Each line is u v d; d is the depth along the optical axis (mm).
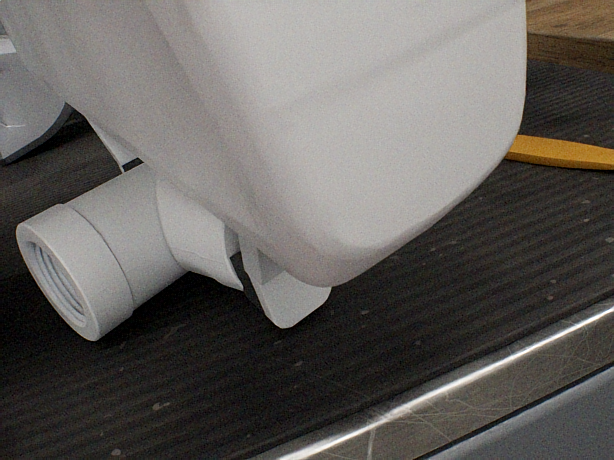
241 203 65
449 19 53
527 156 180
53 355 146
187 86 60
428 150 57
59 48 115
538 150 180
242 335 134
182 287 163
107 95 98
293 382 115
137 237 140
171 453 105
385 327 124
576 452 131
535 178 171
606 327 115
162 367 130
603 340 116
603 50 311
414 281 137
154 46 63
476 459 118
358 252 56
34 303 178
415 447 110
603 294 116
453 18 53
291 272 66
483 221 155
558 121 208
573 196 155
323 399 108
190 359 131
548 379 115
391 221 57
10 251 227
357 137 50
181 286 164
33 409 127
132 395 123
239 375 121
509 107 64
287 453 102
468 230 153
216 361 127
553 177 168
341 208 52
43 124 384
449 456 116
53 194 289
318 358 120
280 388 114
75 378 134
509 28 59
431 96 55
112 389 127
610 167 160
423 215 60
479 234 149
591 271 123
